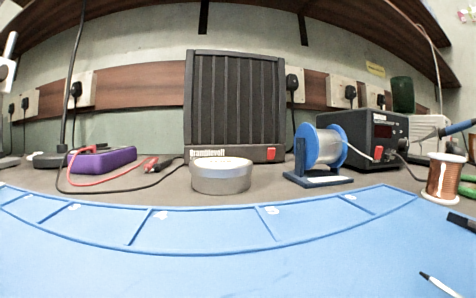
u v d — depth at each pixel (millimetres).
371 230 72
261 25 418
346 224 84
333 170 197
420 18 387
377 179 173
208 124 261
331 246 66
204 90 254
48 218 62
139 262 55
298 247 70
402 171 198
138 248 61
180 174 218
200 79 248
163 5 369
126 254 58
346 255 58
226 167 147
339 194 126
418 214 71
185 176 209
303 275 51
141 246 66
